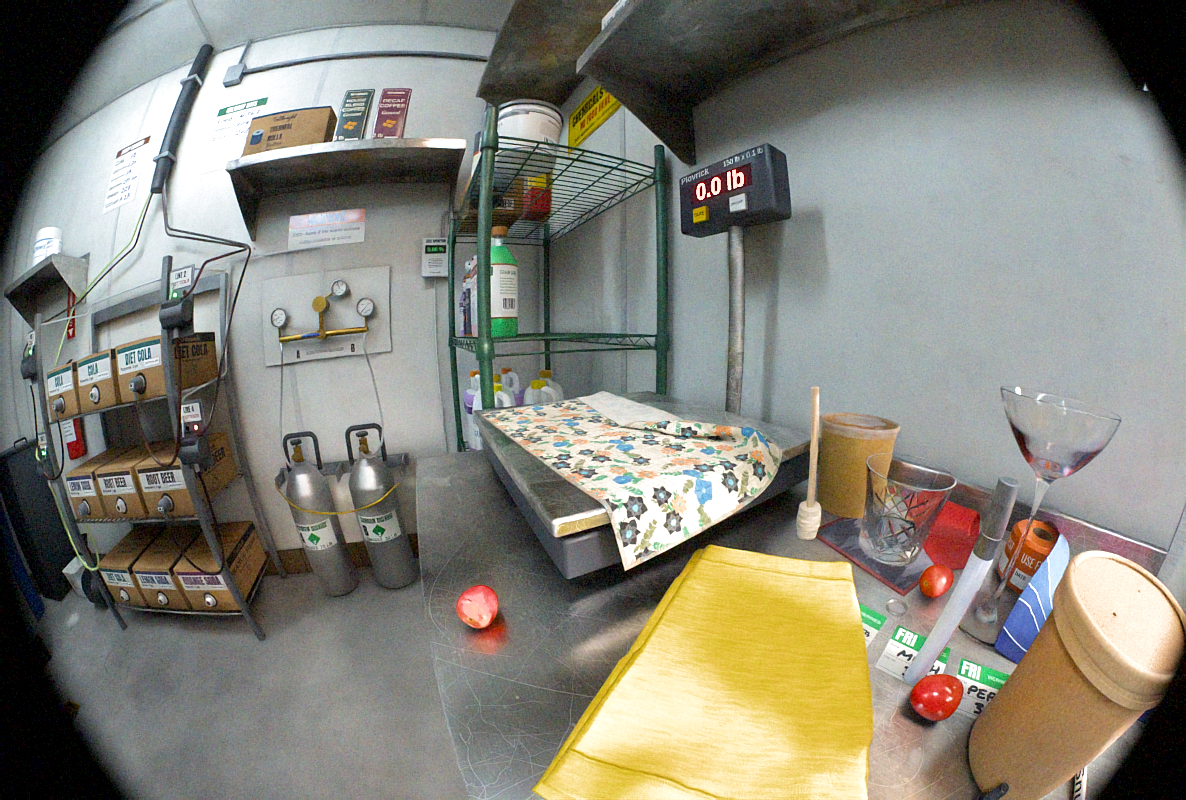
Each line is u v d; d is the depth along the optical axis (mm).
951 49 143
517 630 205
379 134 839
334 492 1245
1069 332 150
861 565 241
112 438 483
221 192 696
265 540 1032
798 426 535
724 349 665
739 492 290
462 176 1279
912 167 285
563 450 346
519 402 1216
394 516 1225
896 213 329
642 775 96
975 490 262
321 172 887
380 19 766
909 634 155
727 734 118
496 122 505
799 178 449
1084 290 120
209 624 625
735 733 118
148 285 556
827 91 346
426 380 1398
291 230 951
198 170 575
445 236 1312
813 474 284
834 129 365
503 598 236
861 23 230
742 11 301
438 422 1455
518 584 254
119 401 374
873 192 349
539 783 98
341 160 860
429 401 1420
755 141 499
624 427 426
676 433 388
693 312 728
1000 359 242
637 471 294
